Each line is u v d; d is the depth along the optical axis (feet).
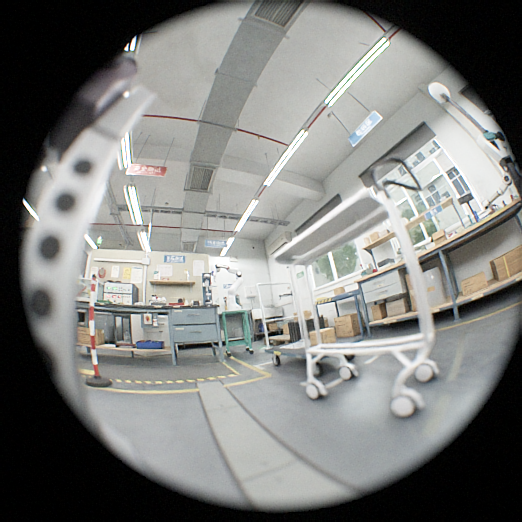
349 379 3.017
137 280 8.089
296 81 5.614
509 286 2.645
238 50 2.817
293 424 1.790
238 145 8.846
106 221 11.361
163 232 15.515
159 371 4.661
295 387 3.266
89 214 0.725
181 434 1.424
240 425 1.849
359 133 5.931
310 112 7.324
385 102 6.312
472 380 0.965
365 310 6.894
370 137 8.761
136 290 7.354
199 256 10.506
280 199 14.355
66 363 0.329
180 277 9.464
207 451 1.150
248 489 0.599
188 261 10.047
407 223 6.422
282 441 1.401
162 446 1.038
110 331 9.098
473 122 1.906
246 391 3.325
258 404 2.606
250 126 7.801
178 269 9.570
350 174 10.475
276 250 17.534
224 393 3.208
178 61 3.618
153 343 6.298
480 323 2.262
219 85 3.853
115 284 6.331
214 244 13.628
